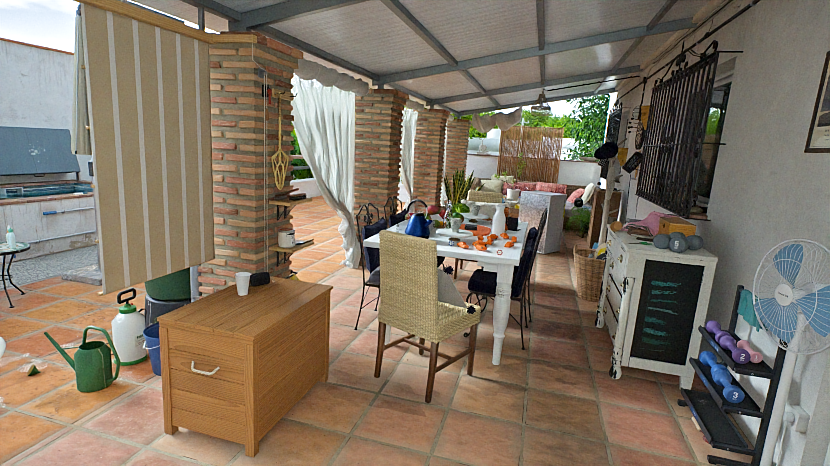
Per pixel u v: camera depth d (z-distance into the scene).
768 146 2.616
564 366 3.163
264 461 2.069
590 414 2.600
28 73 6.062
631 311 2.916
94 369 2.503
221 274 2.921
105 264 2.101
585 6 3.493
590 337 3.689
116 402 2.443
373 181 5.159
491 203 5.192
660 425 2.536
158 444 2.139
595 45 4.490
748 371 2.125
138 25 2.128
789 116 2.427
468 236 3.245
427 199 7.565
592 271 4.480
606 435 2.417
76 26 3.948
